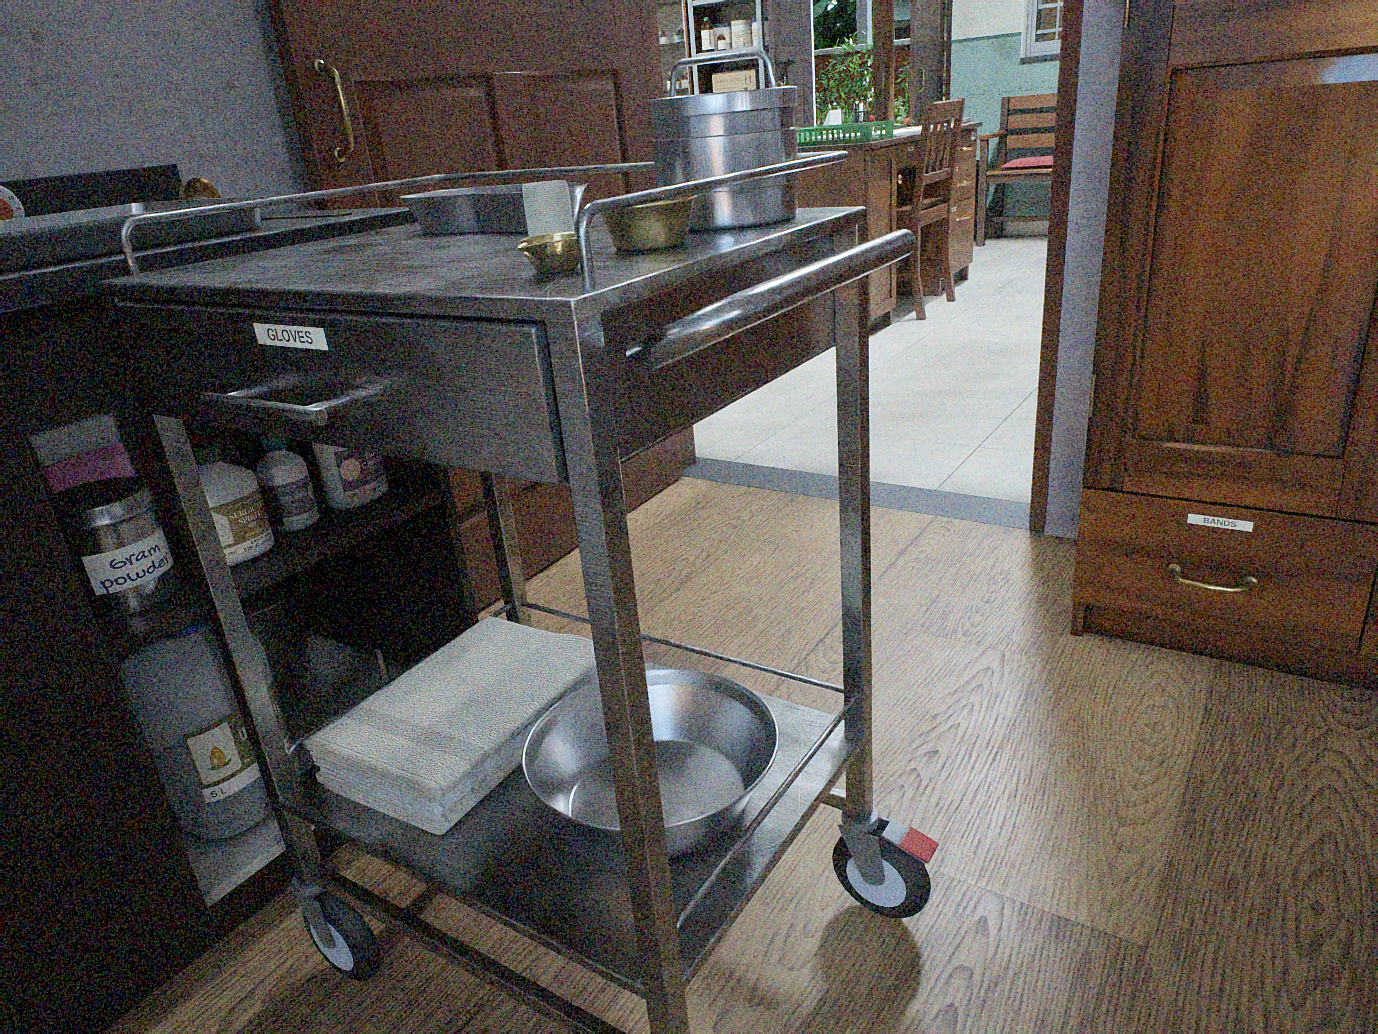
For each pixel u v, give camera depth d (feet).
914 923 3.772
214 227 3.360
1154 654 5.353
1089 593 5.374
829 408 10.101
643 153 7.349
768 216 2.547
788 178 2.556
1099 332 4.809
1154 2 4.160
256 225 3.500
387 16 5.169
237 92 5.023
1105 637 5.557
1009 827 4.211
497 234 2.952
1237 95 4.133
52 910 3.209
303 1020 3.600
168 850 3.528
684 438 8.677
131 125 4.614
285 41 4.717
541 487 6.867
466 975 3.727
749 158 2.466
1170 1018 3.301
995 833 4.185
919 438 8.993
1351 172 4.019
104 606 3.482
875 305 12.813
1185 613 5.118
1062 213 6.013
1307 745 4.540
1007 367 10.957
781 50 19.998
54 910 3.215
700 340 1.848
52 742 3.125
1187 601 5.087
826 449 8.933
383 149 5.282
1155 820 4.174
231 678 3.248
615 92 6.990
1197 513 4.885
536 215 2.440
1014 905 3.811
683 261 2.084
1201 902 3.746
